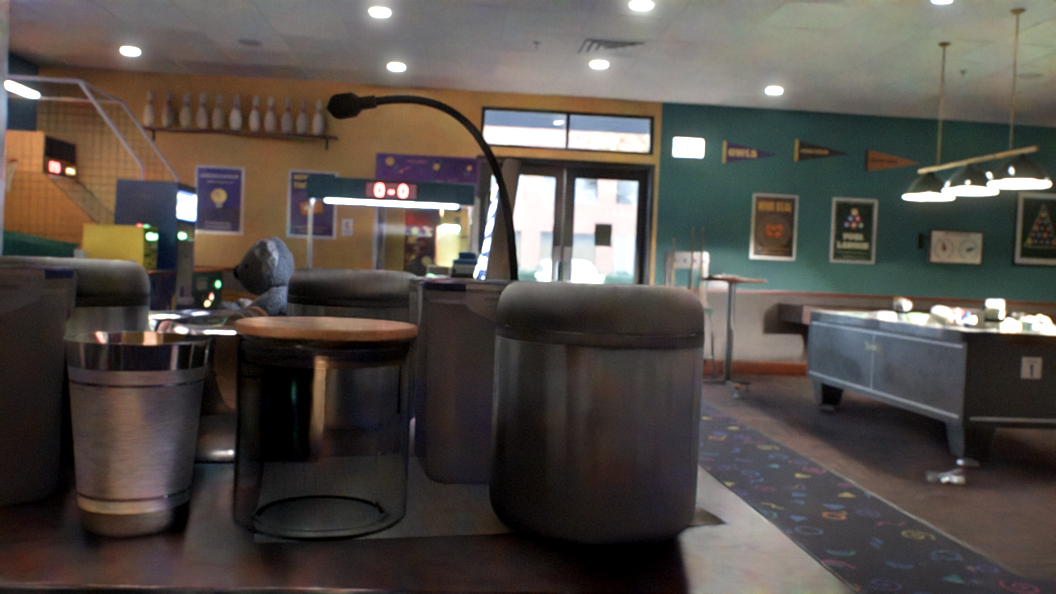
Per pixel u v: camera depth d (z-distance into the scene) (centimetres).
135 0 655.8
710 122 962.9
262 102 924.0
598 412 47.4
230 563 44.4
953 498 443.7
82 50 828.6
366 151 934.3
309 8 658.5
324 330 47.1
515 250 122.1
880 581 315.3
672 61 774.3
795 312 918.9
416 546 48.4
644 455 47.9
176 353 47.2
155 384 46.7
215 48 799.0
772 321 975.6
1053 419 522.8
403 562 45.7
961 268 991.2
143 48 810.2
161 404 47.0
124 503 46.8
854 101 910.3
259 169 926.0
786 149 970.6
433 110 938.5
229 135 922.4
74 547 45.6
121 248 638.1
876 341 628.6
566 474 47.8
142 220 682.1
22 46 821.7
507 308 50.7
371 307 78.2
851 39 677.7
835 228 977.2
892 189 981.8
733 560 48.3
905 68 760.4
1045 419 522.1
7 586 40.1
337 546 47.8
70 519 50.3
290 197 928.8
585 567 46.2
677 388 48.9
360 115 932.6
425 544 48.8
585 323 47.4
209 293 794.0
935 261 952.6
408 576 43.7
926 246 987.1
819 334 727.6
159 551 45.6
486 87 922.8
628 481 47.7
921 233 985.6
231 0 646.3
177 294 707.6
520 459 49.3
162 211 683.1
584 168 965.1
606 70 820.5
